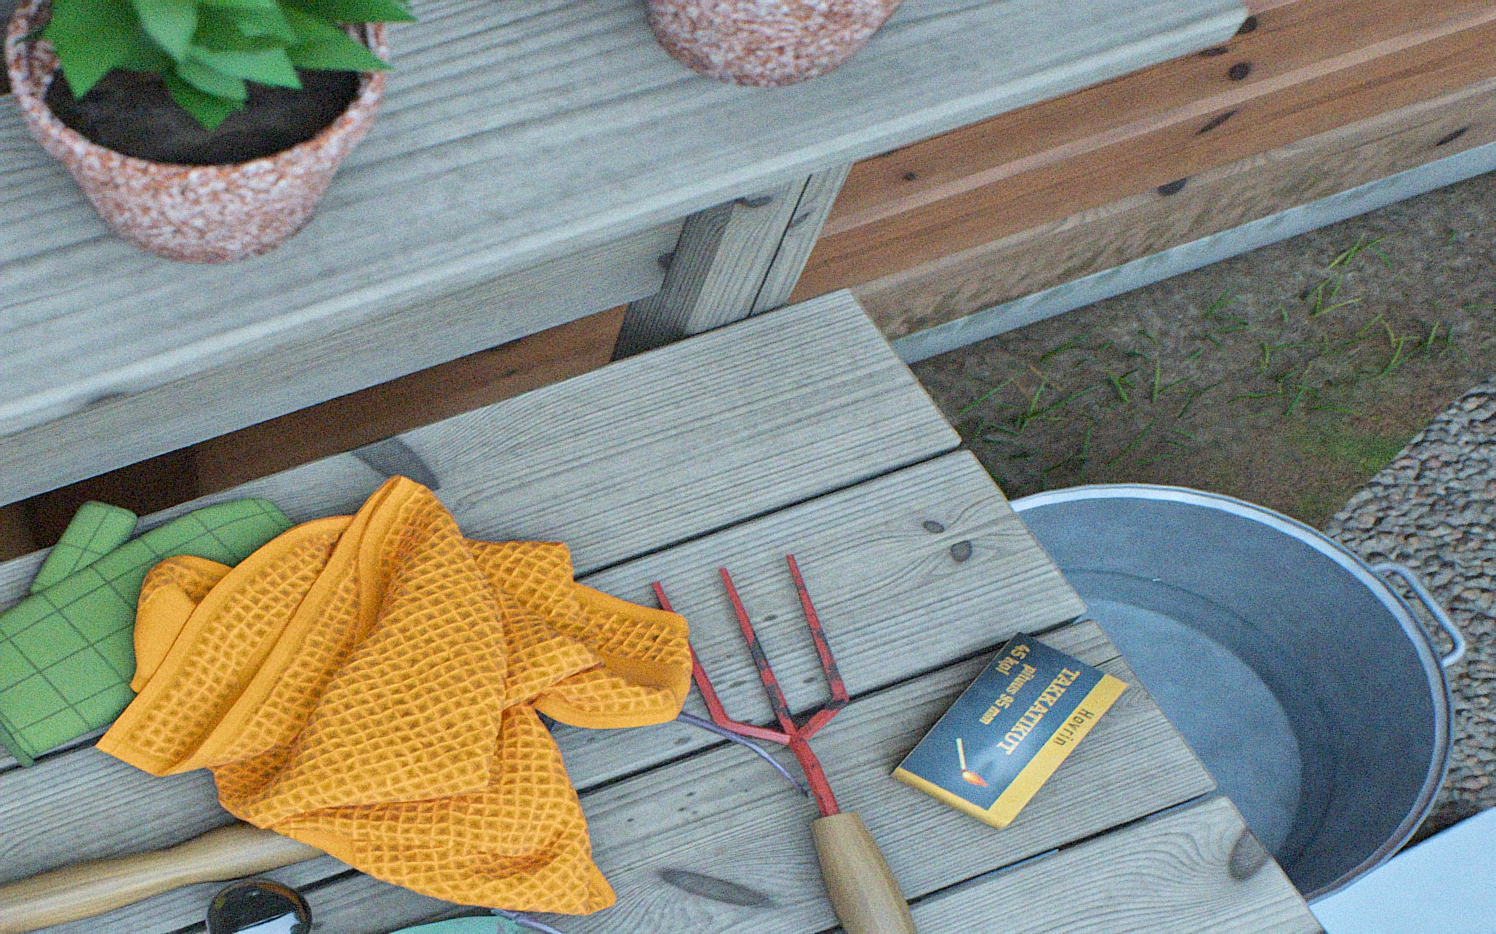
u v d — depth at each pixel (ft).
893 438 4.675
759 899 4.411
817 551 4.604
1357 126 7.118
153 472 6.146
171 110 2.706
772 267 4.555
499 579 4.490
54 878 4.299
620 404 4.687
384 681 4.285
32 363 2.898
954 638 4.559
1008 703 4.454
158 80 2.720
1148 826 4.461
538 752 4.299
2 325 2.911
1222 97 6.516
